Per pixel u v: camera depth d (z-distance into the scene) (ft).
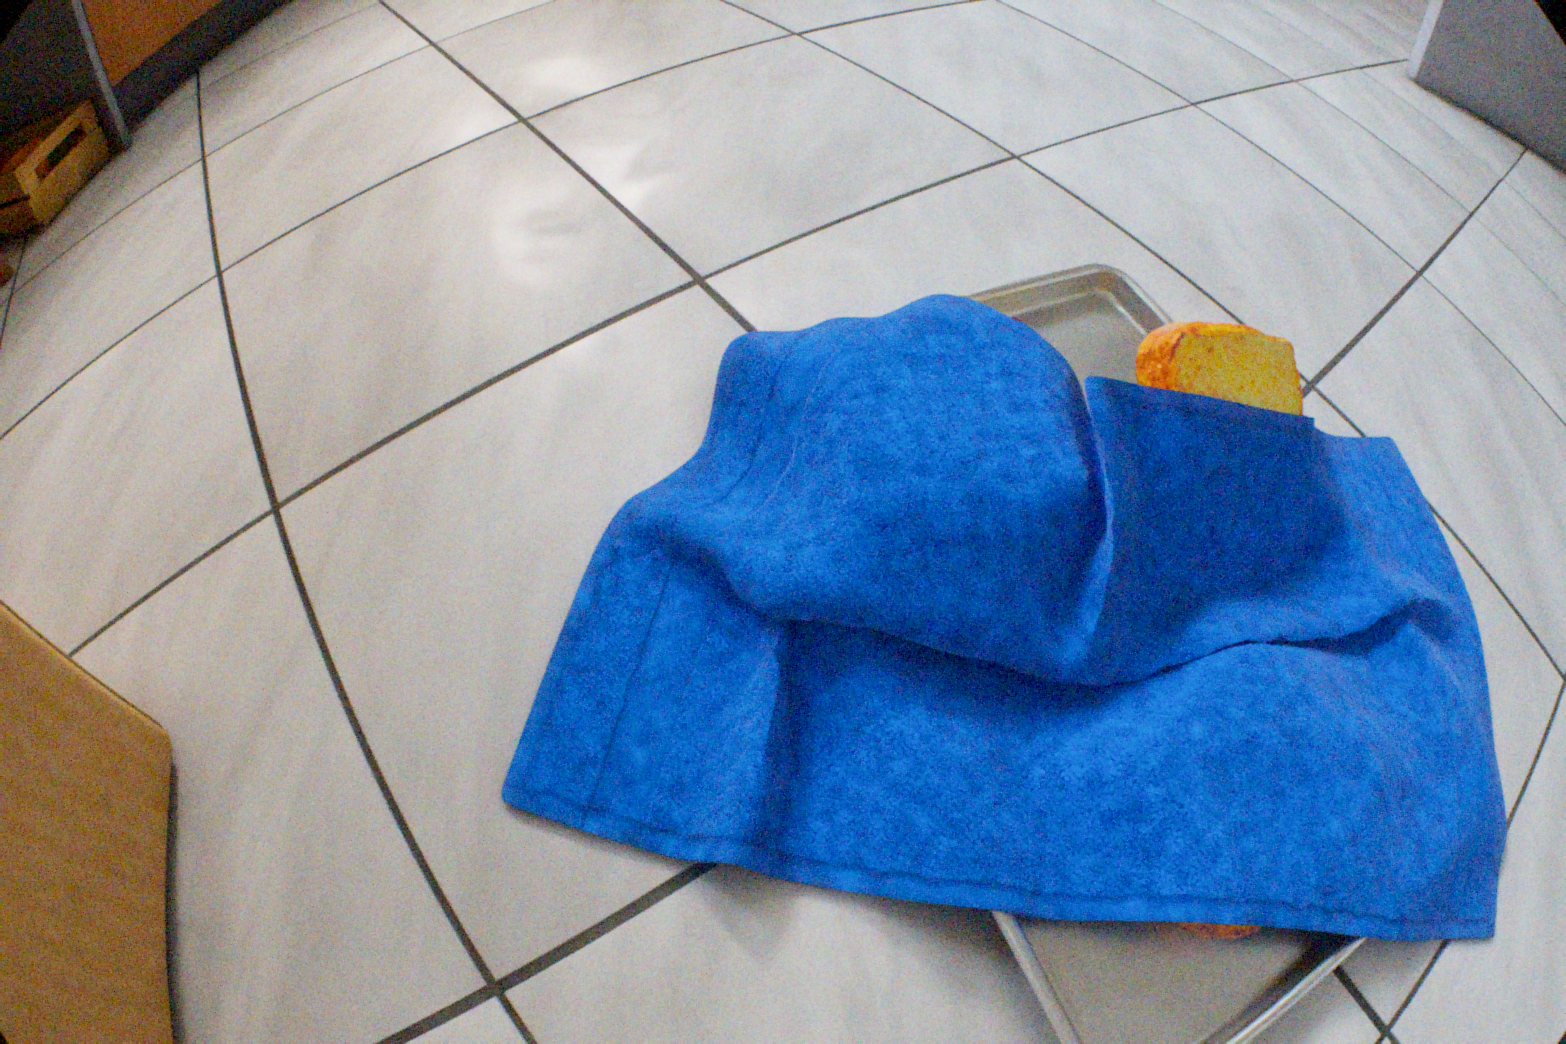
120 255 1.980
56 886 0.707
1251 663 1.127
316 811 1.117
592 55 2.423
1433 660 1.167
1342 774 1.020
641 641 1.279
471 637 1.291
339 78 2.512
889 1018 0.989
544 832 1.125
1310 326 1.754
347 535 1.392
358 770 1.160
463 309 1.709
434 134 2.163
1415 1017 0.888
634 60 2.384
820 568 1.170
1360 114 2.631
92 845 0.823
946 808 1.071
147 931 0.891
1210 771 1.038
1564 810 1.045
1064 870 1.052
